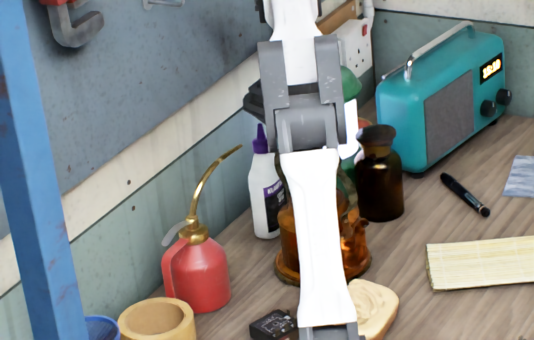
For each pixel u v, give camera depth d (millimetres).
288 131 1527
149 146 1861
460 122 2146
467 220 2000
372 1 2315
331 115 1526
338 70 1521
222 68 1955
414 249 1944
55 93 1648
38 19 1599
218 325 1828
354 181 2067
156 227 1908
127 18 1745
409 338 1755
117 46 1737
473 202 2017
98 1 1689
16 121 932
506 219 1990
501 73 2212
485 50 2166
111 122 1752
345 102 2005
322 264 1525
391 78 2092
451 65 2116
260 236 2010
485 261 1884
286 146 1527
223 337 1802
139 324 1808
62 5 1555
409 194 2086
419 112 2057
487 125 2262
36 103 945
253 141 1966
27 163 948
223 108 2005
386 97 2075
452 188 2076
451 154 2186
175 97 1866
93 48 1696
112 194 1807
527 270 1850
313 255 1525
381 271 1903
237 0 1959
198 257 1826
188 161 1949
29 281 1002
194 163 1963
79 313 1028
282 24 1582
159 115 1841
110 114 1748
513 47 2237
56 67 1641
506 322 1764
